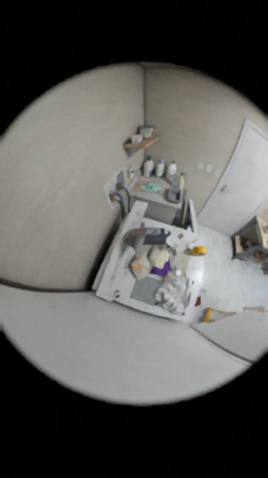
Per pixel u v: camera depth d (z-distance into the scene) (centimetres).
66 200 40.6
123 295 59.9
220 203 132.8
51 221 35.2
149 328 36.1
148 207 119.4
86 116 22.9
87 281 78.6
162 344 22.7
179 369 8.5
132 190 113.3
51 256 38.5
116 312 44.8
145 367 9.8
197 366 8.1
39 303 15.6
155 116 63.5
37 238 28.9
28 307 10.1
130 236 74.9
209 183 115.0
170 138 84.2
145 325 38.8
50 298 22.9
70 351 7.4
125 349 16.4
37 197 24.5
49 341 6.2
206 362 8.8
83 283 72.6
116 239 78.7
